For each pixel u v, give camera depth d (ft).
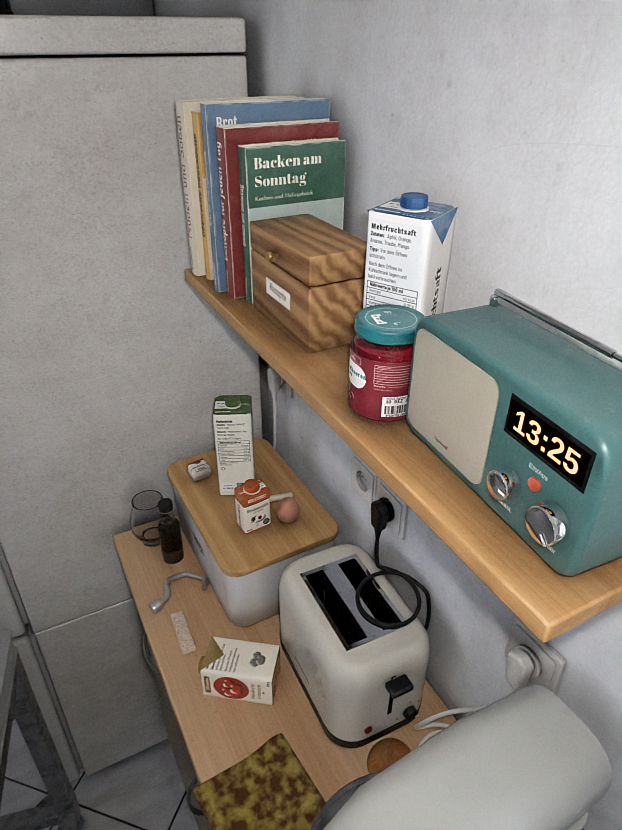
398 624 2.963
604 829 2.410
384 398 1.956
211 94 3.310
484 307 1.810
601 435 1.261
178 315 3.850
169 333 3.881
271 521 3.710
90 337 3.652
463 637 2.992
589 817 2.474
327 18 2.721
